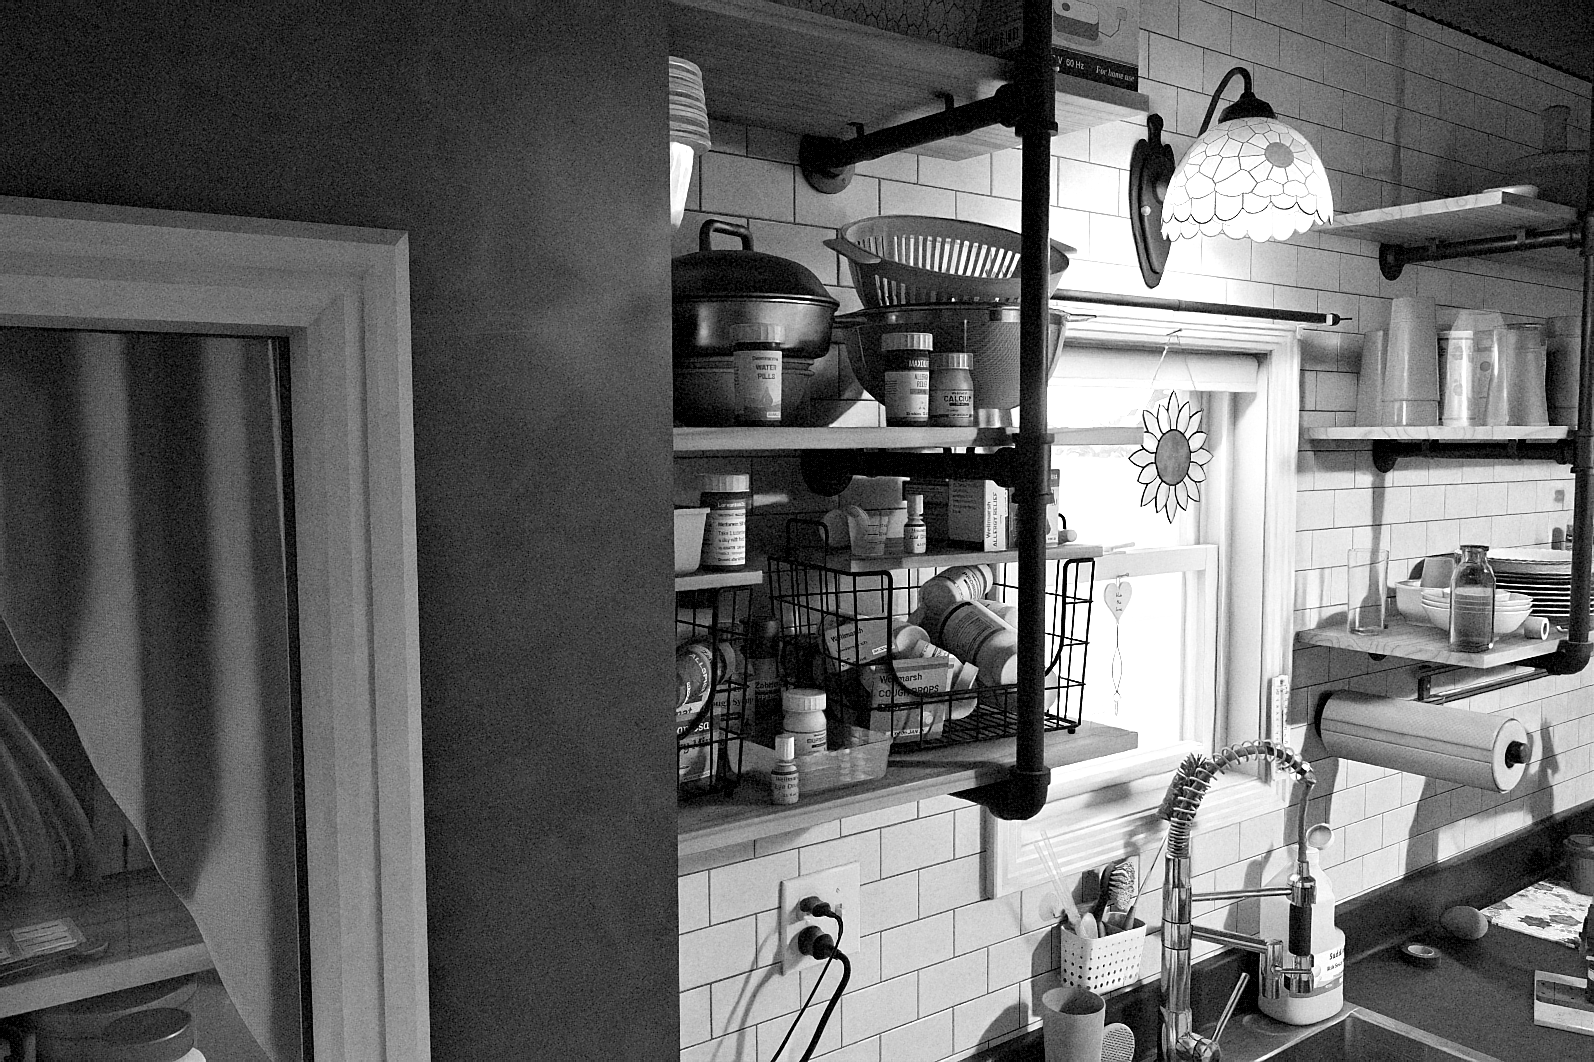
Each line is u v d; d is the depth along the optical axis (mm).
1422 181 2220
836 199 1449
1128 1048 1787
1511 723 1890
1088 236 1708
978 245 1440
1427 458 2131
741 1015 1436
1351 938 2182
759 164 1382
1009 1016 1706
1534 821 2640
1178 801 1817
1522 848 2561
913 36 1185
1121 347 1832
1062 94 1243
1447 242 2137
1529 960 2185
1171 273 1819
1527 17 2196
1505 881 2524
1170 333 1787
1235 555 2035
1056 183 1665
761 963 1449
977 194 1582
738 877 1422
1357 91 2080
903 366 1153
